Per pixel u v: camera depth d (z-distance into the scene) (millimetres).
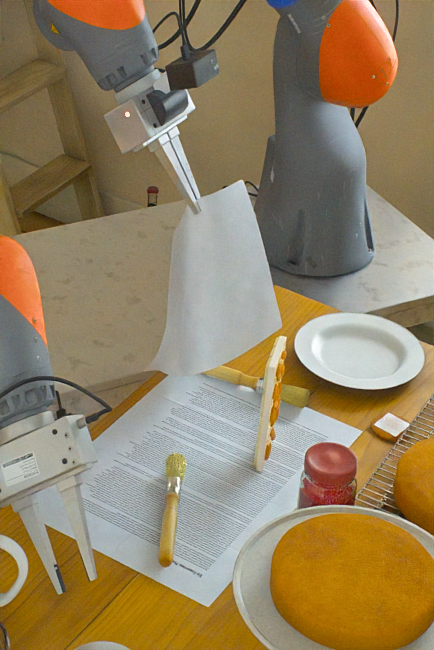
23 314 1724
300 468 1996
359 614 1573
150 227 2772
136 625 1730
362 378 2173
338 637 1562
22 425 1715
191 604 1765
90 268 2634
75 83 3935
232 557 1838
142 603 1761
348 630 1557
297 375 2180
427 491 1885
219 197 2077
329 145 2605
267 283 2143
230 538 1868
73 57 3904
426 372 2209
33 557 1815
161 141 2033
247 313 2121
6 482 1725
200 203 2068
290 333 2273
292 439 2049
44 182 3815
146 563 1819
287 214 2649
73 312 2510
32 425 1717
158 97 1998
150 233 2753
